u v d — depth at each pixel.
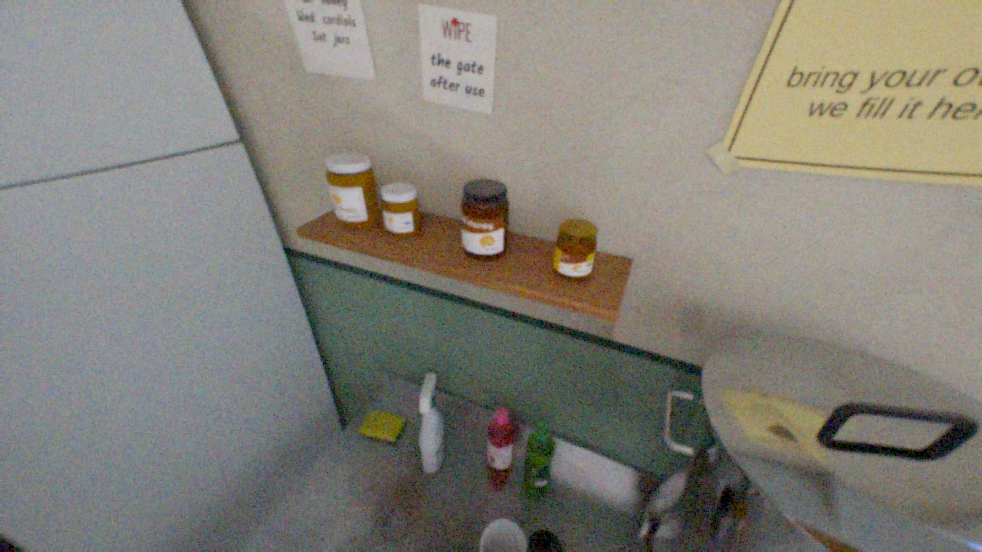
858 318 0.620
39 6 0.618
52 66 0.634
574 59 0.575
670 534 0.607
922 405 0.497
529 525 0.943
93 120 0.675
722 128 0.552
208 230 0.850
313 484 1.008
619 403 0.900
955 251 0.542
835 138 0.517
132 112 0.711
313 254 1.040
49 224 0.662
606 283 0.628
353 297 1.074
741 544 0.470
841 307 0.620
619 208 0.661
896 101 0.485
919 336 0.607
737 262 0.637
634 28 0.533
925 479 0.423
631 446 0.959
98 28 0.665
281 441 1.192
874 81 0.482
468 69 0.635
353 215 0.727
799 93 0.506
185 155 0.788
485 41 0.605
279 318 1.063
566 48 0.572
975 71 0.459
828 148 0.524
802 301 0.634
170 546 0.986
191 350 0.884
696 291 0.688
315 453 1.349
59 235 0.673
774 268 0.623
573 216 0.700
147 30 0.710
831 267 0.596
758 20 0.490
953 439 0.453
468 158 0.720
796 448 0.440
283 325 1.081
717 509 0.492
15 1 0.603
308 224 0.753
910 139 0.498
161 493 0.925
